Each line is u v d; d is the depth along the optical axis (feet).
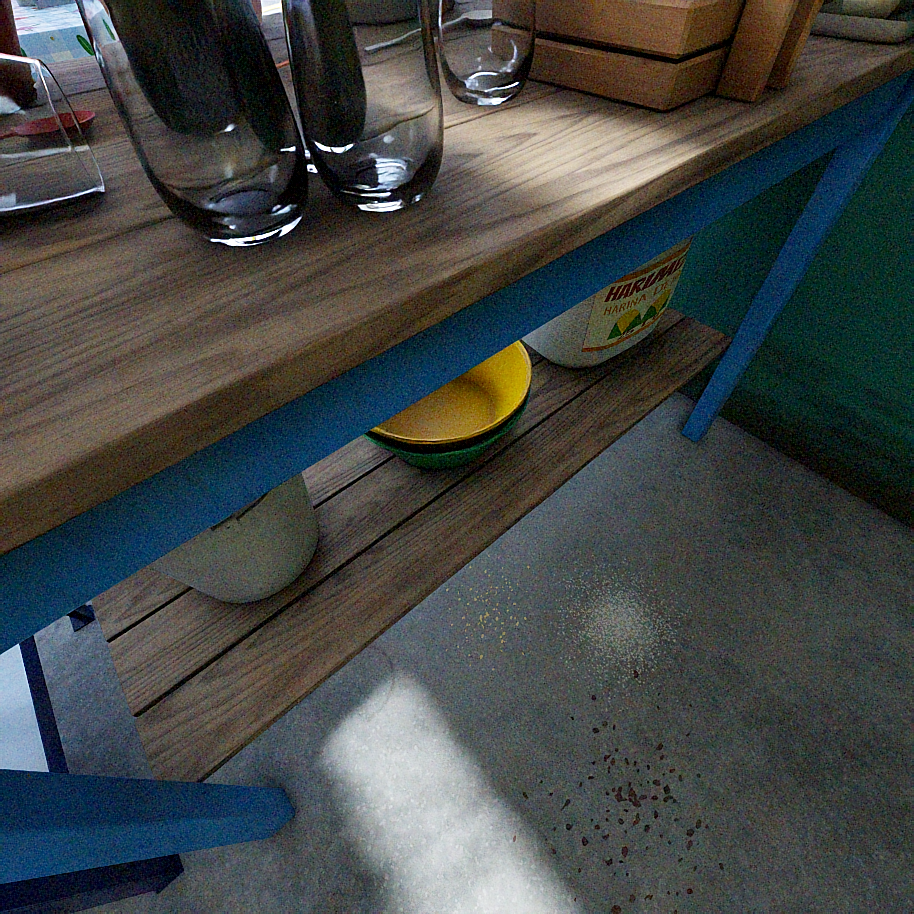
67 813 1.155
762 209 3.132
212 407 0.593
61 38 4.306
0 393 0.590
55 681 3.012
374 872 2.389
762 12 1.092
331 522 2.566
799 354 3.452
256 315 0.680
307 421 0.886
